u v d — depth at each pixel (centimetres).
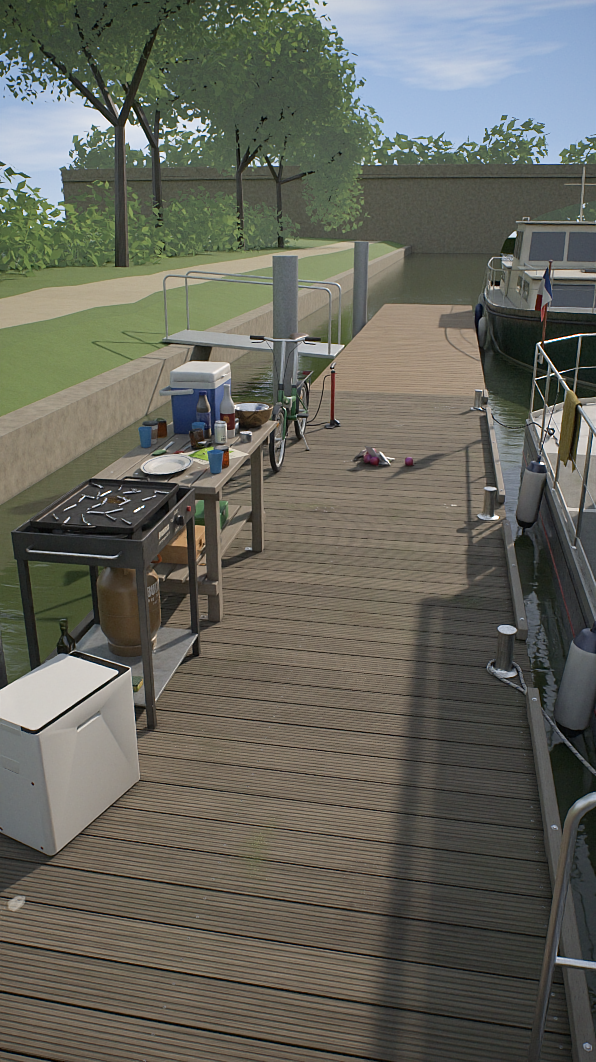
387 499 571.9
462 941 219.0
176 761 293.4
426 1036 192.9
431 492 586.8
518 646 373.3
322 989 205.1
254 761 293.5
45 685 253.8
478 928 223.7
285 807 270.2
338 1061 187.0
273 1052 189.1
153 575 338.3
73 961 212.7
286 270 854.8
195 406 437.0
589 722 371.7
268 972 209.9
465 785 280.7
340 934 221.4
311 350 1201.6
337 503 563.7
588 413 832.6
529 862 246.4
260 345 1212.4
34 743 233.2
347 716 320.4
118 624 333.7
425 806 270.6
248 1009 199.8
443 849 252.1
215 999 202.4
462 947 217.2
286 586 435.1
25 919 225.7
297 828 260.8
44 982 206.6
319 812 267.9
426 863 246.3
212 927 223.5
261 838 256.5
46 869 243.5
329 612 406.1
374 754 297.4
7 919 225.6
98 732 257.1
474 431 758.9
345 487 597.7
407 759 294.5
